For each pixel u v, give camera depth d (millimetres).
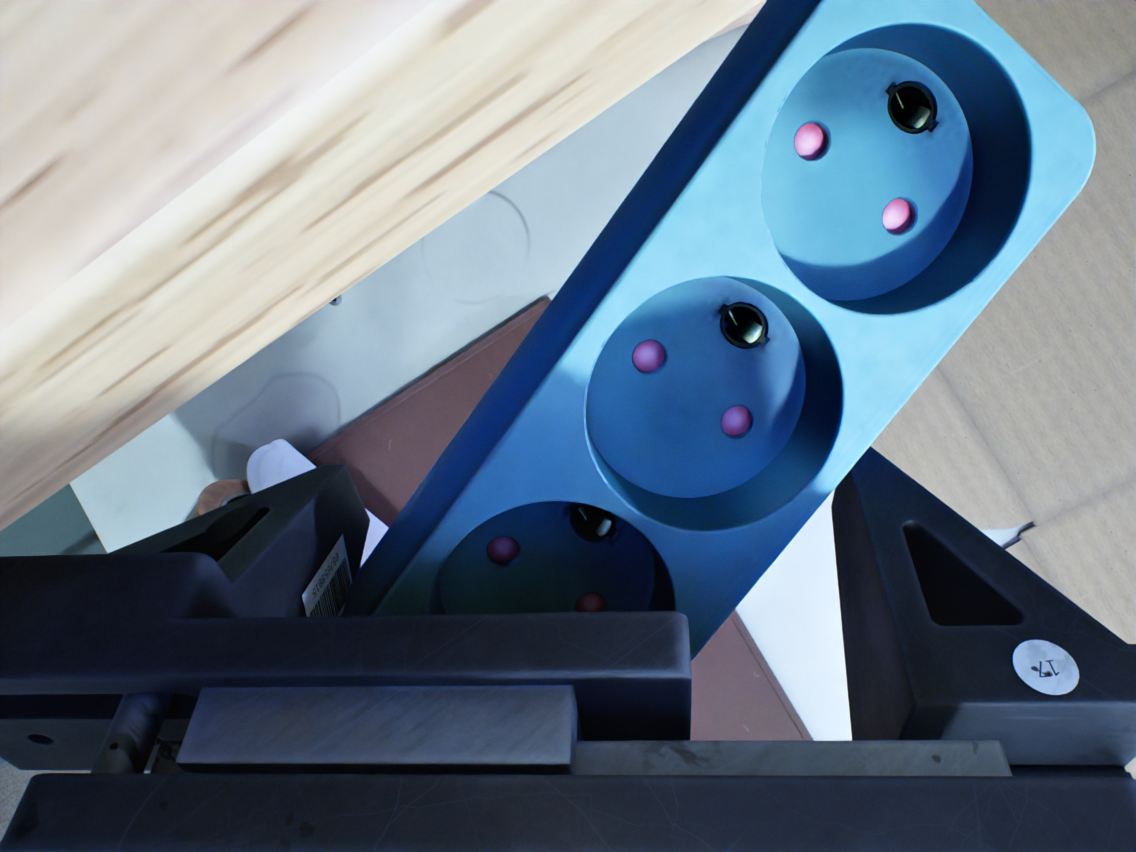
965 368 376
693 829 71
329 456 442
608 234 124
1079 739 107
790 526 129
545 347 123
